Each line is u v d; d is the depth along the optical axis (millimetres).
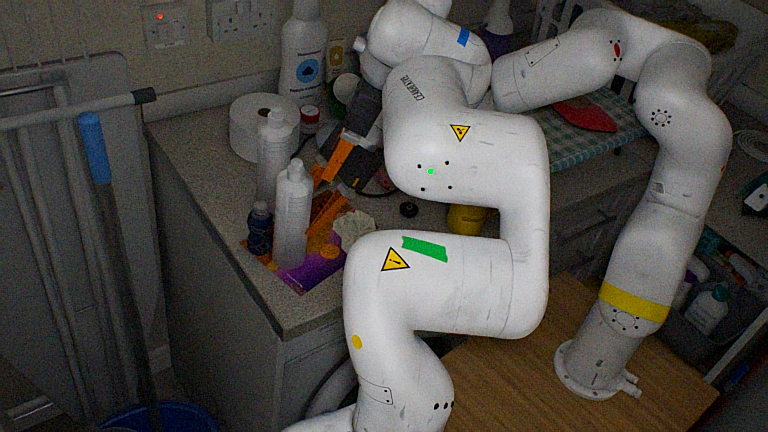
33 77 1240
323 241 1295
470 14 1853
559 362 1243
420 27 776
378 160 1124
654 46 941
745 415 1667
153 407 1453
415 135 567
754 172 1680
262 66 1556
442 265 547
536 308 555
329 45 1568
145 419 1732
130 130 1415
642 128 1579
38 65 1236
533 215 565
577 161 1461
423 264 545
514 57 943
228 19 1386
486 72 741
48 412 1895
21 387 1791
